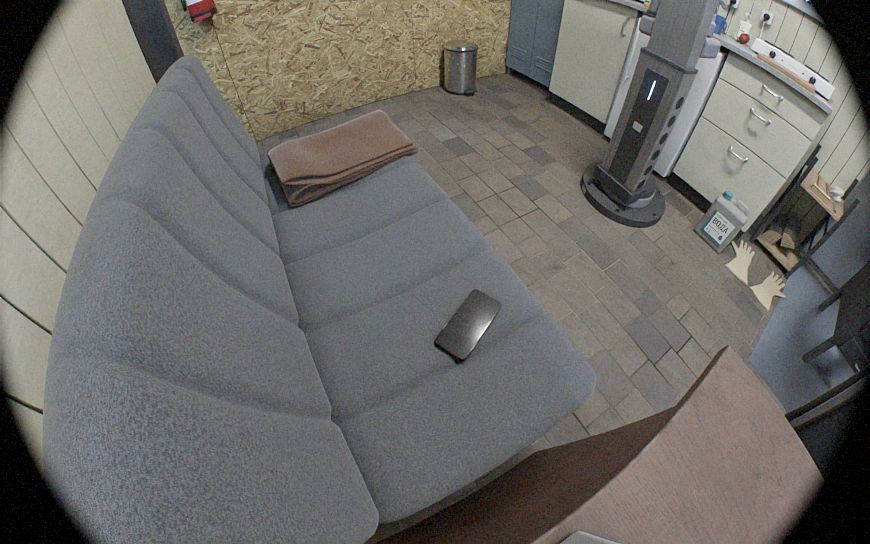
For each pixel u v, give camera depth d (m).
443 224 0.797
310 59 1.728
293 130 1.984
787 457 0.164
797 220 1.163
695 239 1.314
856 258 0.848
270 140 1.924
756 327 0.992
